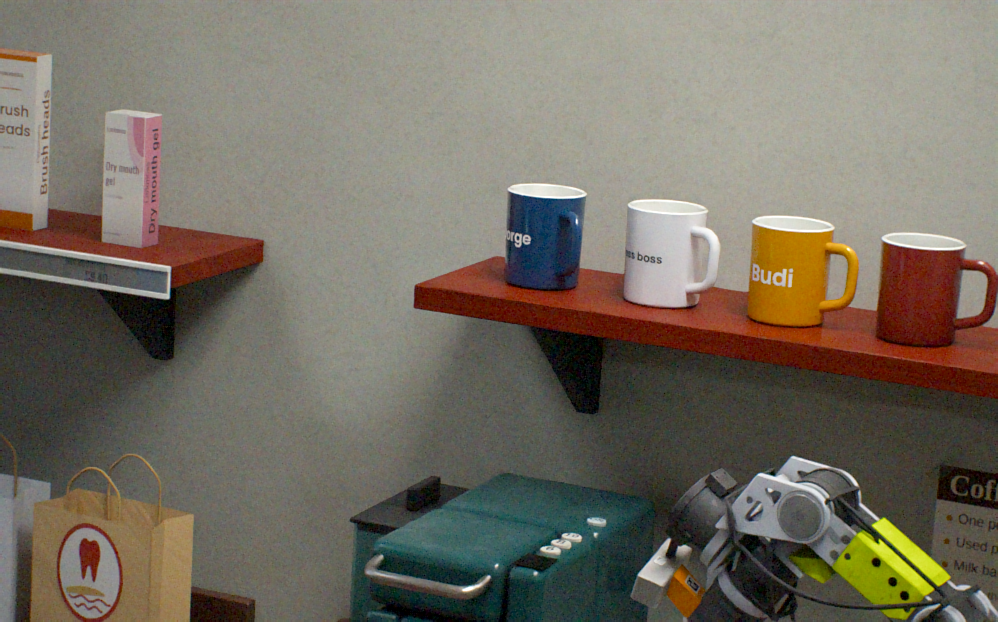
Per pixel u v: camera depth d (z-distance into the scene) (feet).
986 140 8.496
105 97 9.820
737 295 8.830
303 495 9.742
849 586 8.927
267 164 9.584
